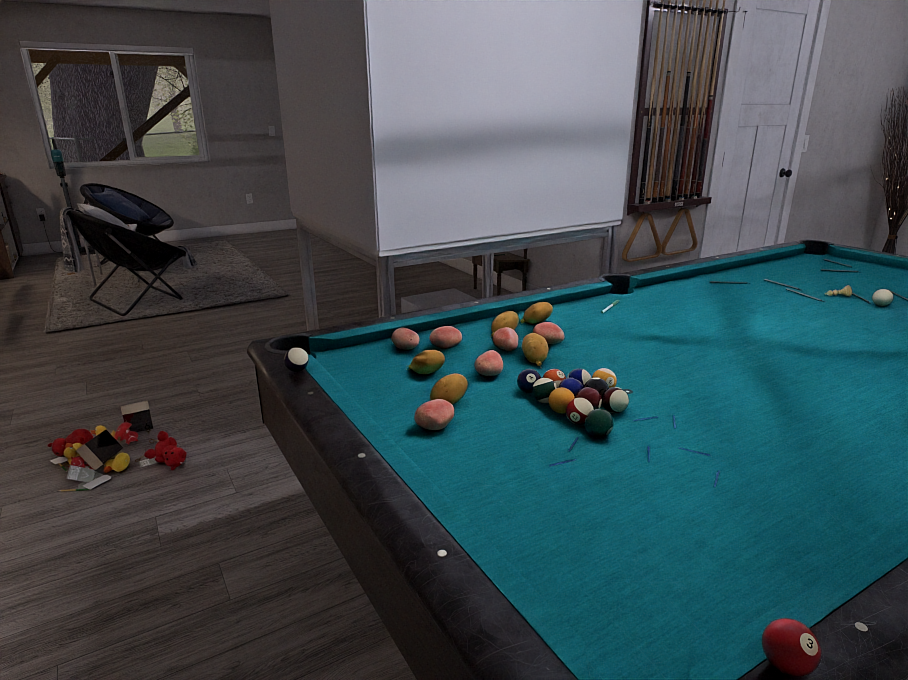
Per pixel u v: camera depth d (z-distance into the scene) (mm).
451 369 1508
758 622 713
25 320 4176
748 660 663
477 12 1934
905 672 668
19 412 2899
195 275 5194
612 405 1258
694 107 3619
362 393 1384
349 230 2208
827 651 674
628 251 3739
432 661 822
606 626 758
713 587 818
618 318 1866
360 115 1925
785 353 1593
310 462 1240
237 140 6725
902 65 4639
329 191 2313
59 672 1554
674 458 1120
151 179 6415
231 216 6943
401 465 1030
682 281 2259
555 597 803
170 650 1616
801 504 988
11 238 5647
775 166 4243
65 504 2219
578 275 4059
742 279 2280
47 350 3650
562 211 2372
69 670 1560
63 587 1832
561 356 1583
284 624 1695
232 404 2965
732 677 643
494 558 816
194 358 3518
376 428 1150
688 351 1610
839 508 977
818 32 3987
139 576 1873
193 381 3220
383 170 1936
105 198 5429
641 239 3765
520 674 649
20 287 4961
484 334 1741
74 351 3632
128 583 1846
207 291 4771
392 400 1349
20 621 1711
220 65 6412
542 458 1122
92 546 2004
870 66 4430
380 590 975
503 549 891
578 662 662
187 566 1913
